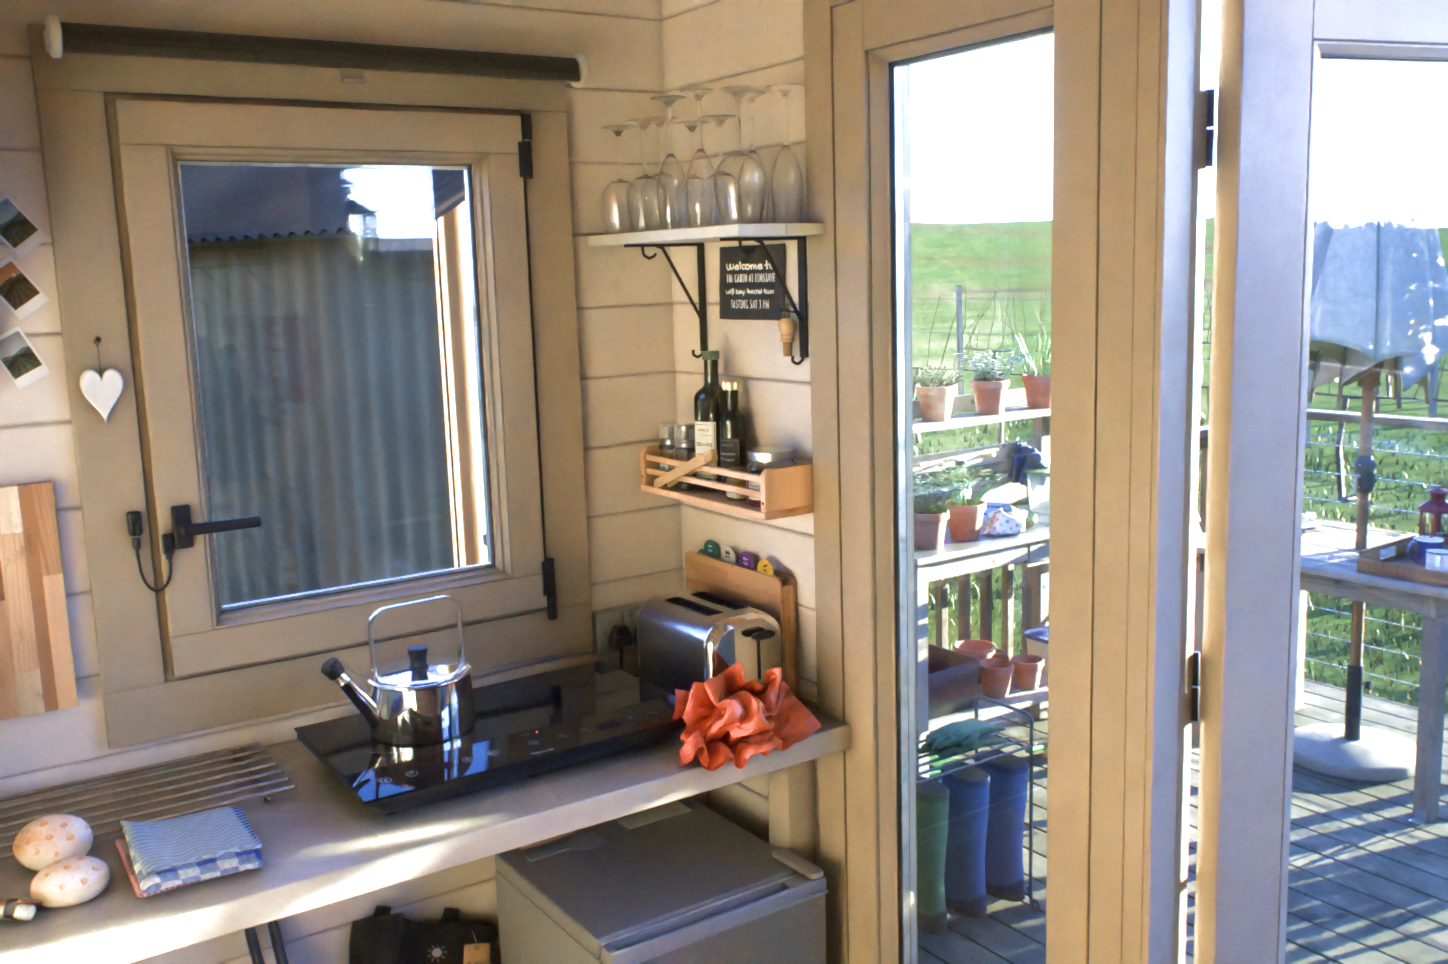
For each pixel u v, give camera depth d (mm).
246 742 2293
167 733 2198
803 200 2285
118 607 2132
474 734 2144
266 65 2165
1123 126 1685
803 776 2425
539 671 2607
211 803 2057
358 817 1985
